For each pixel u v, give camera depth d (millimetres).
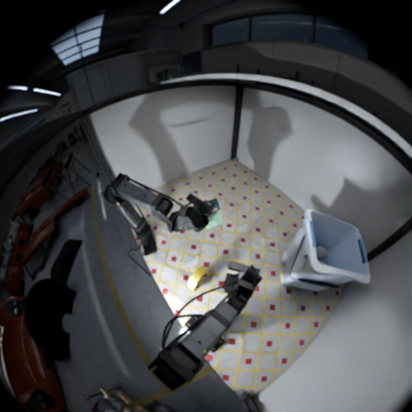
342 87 605
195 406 806
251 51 950
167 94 579
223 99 774
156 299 1349
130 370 953
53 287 1142
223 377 481
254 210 957
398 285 249
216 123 925
